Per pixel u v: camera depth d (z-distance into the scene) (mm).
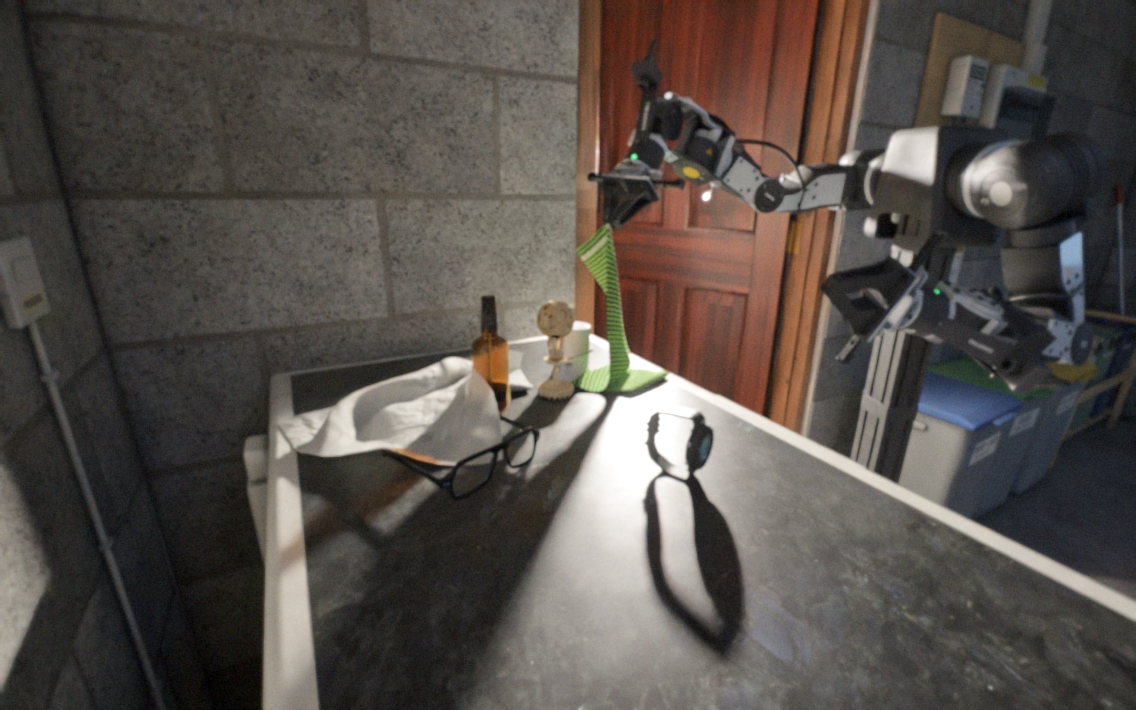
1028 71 1818
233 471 908
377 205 909
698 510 498
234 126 773
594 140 1116
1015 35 1797
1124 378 2494
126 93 702
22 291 526
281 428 643
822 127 1547
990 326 560
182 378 831
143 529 805
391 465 564
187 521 892
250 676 1030
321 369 848
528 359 917
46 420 562
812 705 308
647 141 764
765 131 1641
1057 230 615
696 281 1915
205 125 756
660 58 1799
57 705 483
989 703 311
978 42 1662
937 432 1558
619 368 799
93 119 693
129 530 747
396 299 971
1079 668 334
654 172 761
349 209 887
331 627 356
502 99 965
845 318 559
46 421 562
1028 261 644
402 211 932
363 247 916
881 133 1567
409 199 933
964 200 686
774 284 1738
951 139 698
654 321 2085
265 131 795
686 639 353
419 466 564
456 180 965
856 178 885
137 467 822
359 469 554
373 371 843
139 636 689
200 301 814
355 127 856
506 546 442
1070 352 649
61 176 693
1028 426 1836
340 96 832
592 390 777
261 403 902
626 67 1886
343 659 332
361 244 913
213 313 827
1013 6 1742
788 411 1830
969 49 1647
